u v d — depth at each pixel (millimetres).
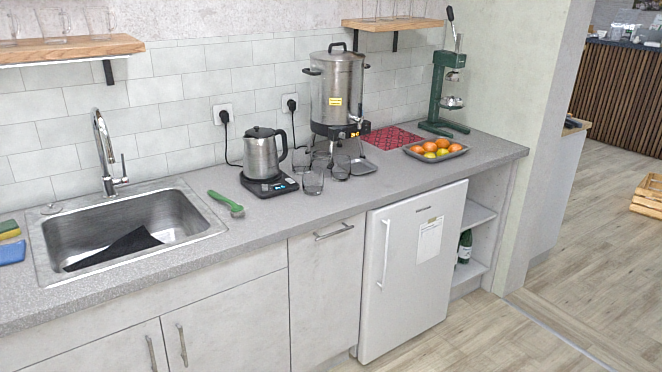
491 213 2412
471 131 2415
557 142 2289
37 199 1611
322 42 2040
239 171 1910
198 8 1692
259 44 1872
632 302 2577
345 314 1928
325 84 1831
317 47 2035
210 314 1510
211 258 1380
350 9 2071
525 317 2450
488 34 2258
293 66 2001
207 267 1433
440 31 2434
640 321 2442
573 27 1990
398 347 2243
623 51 4499
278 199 1693
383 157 2074
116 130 1676
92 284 1238
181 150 1848
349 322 1965
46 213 1556
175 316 1432
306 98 2102
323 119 1898
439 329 2357
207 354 1567
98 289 1220
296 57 1993
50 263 1319
